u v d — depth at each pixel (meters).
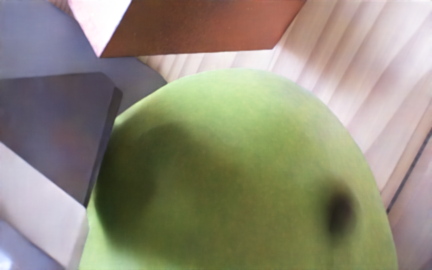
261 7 0.183
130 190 0.117
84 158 0.099
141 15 0.149
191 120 0.120
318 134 0.124
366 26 0.197
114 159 0.123
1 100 0.094
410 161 0.201
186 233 0.111
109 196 0.119
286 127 0.121
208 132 0.118
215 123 0.119
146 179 0.116
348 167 0.125
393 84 0.196
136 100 0.203
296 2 0.195
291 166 0.118
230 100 0.123
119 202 0.117
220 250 0.111
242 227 0.111
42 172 0.089
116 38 0.149
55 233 0.077
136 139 0.122
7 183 0.076
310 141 0.122
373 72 0.198
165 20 0.157
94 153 0.102
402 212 0.203
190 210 0.112
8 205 0.075
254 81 0.128
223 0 0.168
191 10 0.161
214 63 0.220
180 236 0.111
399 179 0.204
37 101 0.101
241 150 0.116
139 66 0.220
